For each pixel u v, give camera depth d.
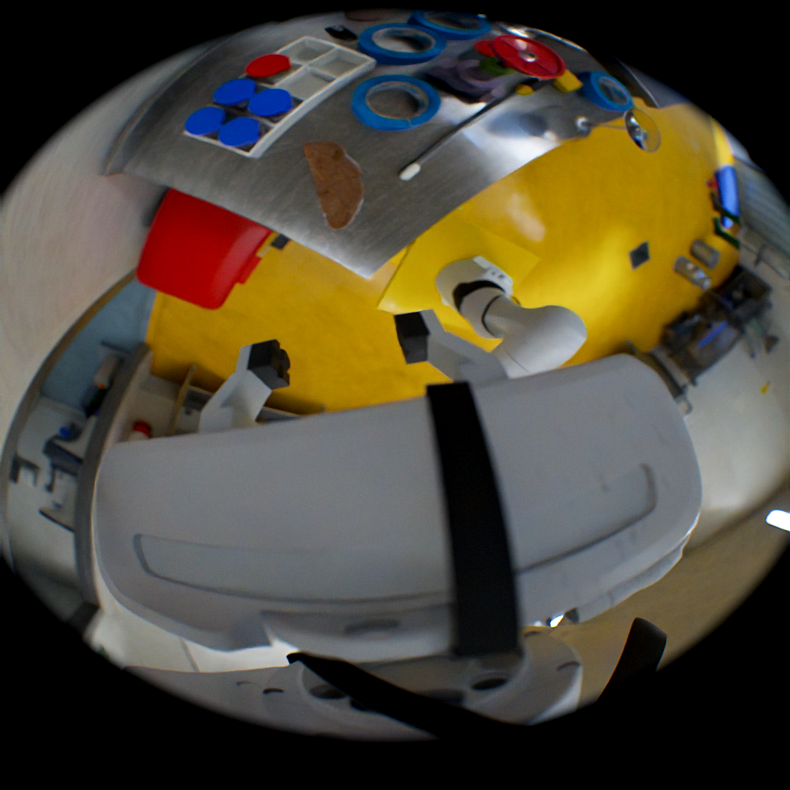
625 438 0.050
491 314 0.469
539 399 0.060
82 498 0.587
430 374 2.270
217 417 0.075
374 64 0.097
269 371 0.092
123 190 0.237
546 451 0.052
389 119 0.193
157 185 0.348
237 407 0.086
